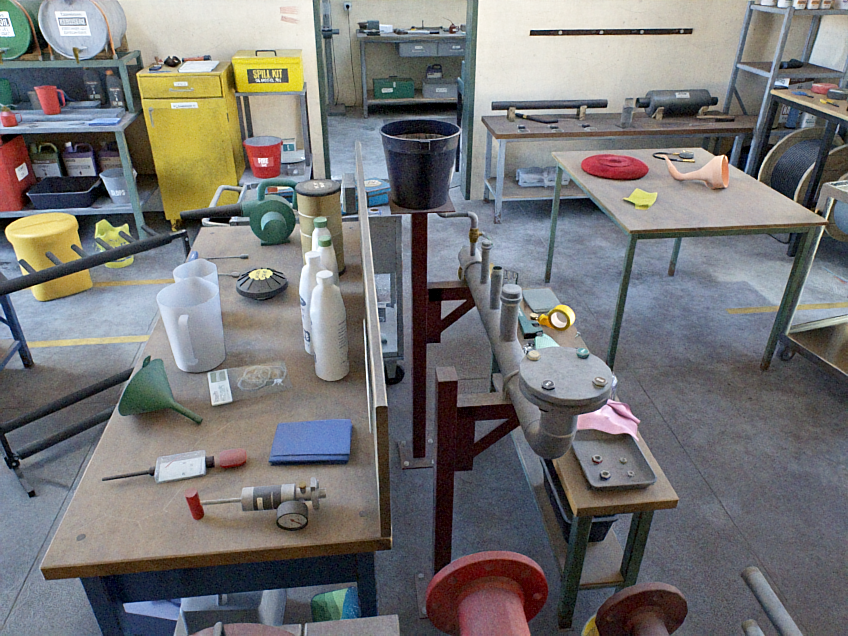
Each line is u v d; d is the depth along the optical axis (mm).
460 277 2438
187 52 4343
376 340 1156
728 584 2060
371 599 1287
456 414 1629
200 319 1502
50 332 3359
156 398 1384
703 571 2102
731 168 3280
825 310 3594
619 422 1876
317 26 4349
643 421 2757
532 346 2189
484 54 4563
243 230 2350
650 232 2596
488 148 4821
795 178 4206
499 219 4664
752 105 4972
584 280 3899
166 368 1593
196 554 1114
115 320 3467
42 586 2043
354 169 5765
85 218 4729
